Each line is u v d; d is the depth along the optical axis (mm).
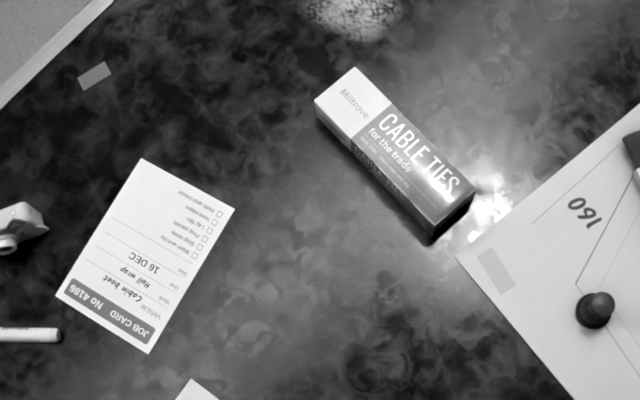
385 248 988
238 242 1006
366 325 961
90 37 1117
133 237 1017
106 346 977
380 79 1059
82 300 997
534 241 973
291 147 1039
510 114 1030
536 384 923
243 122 1056
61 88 1095
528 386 923
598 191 986
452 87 1048
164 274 999
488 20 1075
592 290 949
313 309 972
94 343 980
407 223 996
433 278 972
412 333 954
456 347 944
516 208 988
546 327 940
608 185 987
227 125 1056
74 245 1022
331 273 984
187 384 955
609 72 1037
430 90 1049
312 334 963
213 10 1113
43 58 1113
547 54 1052
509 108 1033
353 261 987
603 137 1007
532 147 1014
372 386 938
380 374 942
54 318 994
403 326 957
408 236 991
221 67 1084
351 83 1006
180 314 983
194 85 1079
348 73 1010
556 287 953
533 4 1077
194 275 996
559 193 989
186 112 1067
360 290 975
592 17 1064
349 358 950
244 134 1050
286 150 1039
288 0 1108
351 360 949
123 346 976
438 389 931
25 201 1046
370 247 990
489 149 1017
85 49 1111
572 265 960
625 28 1056
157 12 1120
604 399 908
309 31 1090
